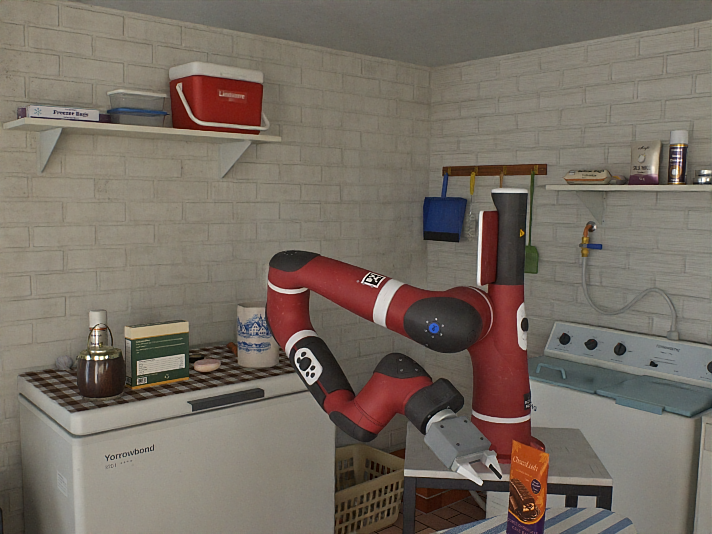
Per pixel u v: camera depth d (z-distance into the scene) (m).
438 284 3.660
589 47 2.923
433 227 3.592
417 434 1.740
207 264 2.871
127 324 2.671
